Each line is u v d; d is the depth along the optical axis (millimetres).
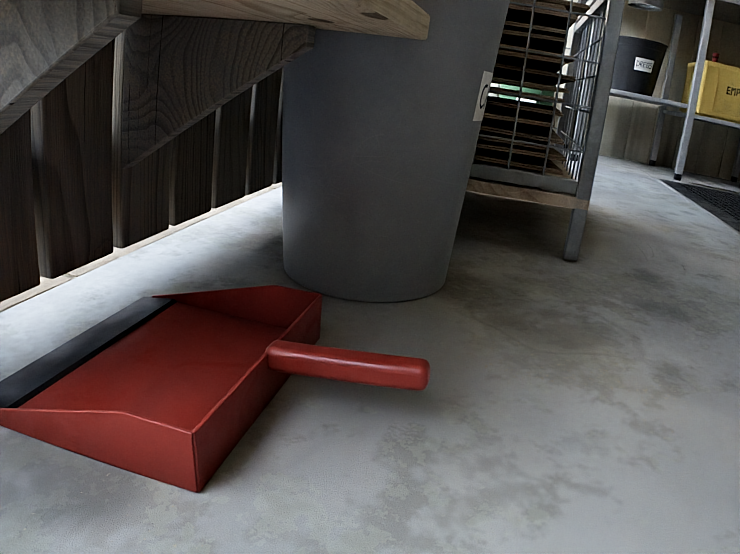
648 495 375
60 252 447
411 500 343
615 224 1295
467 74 599
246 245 771
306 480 344
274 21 459
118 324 478
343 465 366
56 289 529
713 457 429
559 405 488
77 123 443
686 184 2343
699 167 3028
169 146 600
